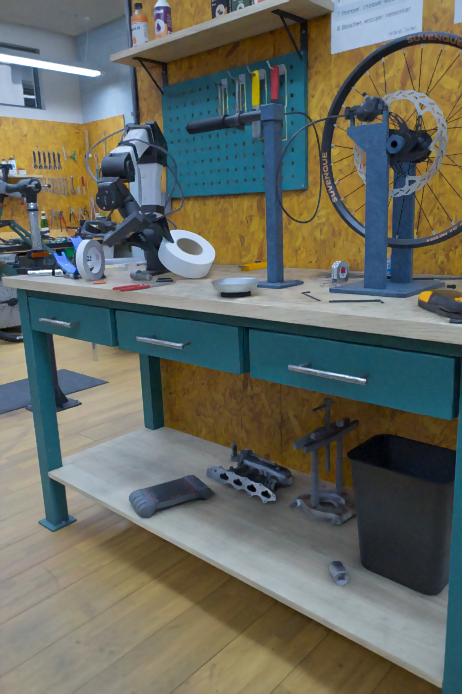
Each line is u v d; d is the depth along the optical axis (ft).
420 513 4.023
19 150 19.258
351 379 3.285
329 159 4.243
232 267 6.179
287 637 4.818
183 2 6.182
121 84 19.045
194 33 5.491
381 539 4.326
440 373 3.063
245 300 3.891
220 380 6.970
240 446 6.962
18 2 16.867
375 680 4.347
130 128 5.400
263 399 6.545
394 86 4.805
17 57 17.005
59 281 5.488
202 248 5.357
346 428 5.323
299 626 4.939
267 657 4.612
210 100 6.126
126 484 6.109
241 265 5.788
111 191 4.759
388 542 4.288
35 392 6.300
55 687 4.399
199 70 6.219
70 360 14.398
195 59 6.227
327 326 3.379
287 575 4.489
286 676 4.420
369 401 3.400
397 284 4.138
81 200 21.258
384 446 4.723
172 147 6.657
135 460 6.696
